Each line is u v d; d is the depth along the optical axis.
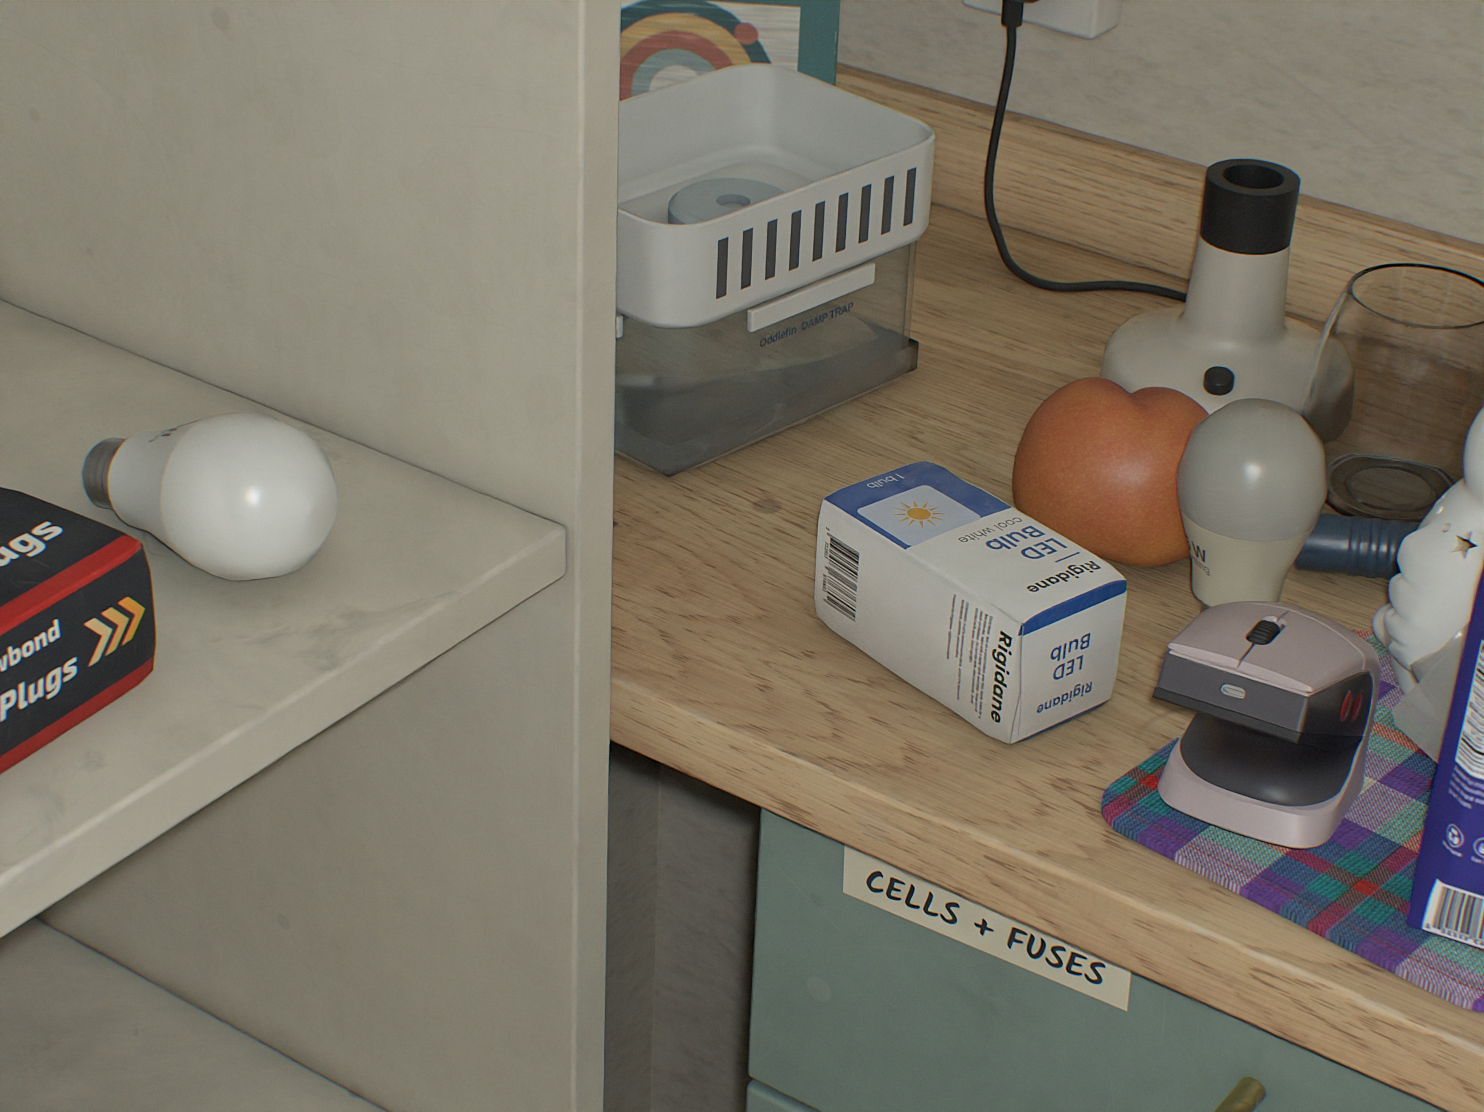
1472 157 1.366
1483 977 0.977
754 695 1.121
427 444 1.063
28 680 0.883
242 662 0.948
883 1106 1.183
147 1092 1.260
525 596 1.026
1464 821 0.966
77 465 1.060
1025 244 1.504
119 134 1.094
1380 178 1.400
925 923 1.123
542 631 1.067
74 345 1.145
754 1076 1.224
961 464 1.292
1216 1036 1.057
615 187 0.980
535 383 1.015
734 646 1.152
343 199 1.035
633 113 1.328
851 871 1.136
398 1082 1.244
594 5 0.935
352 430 1.085
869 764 1.083
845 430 1.316
